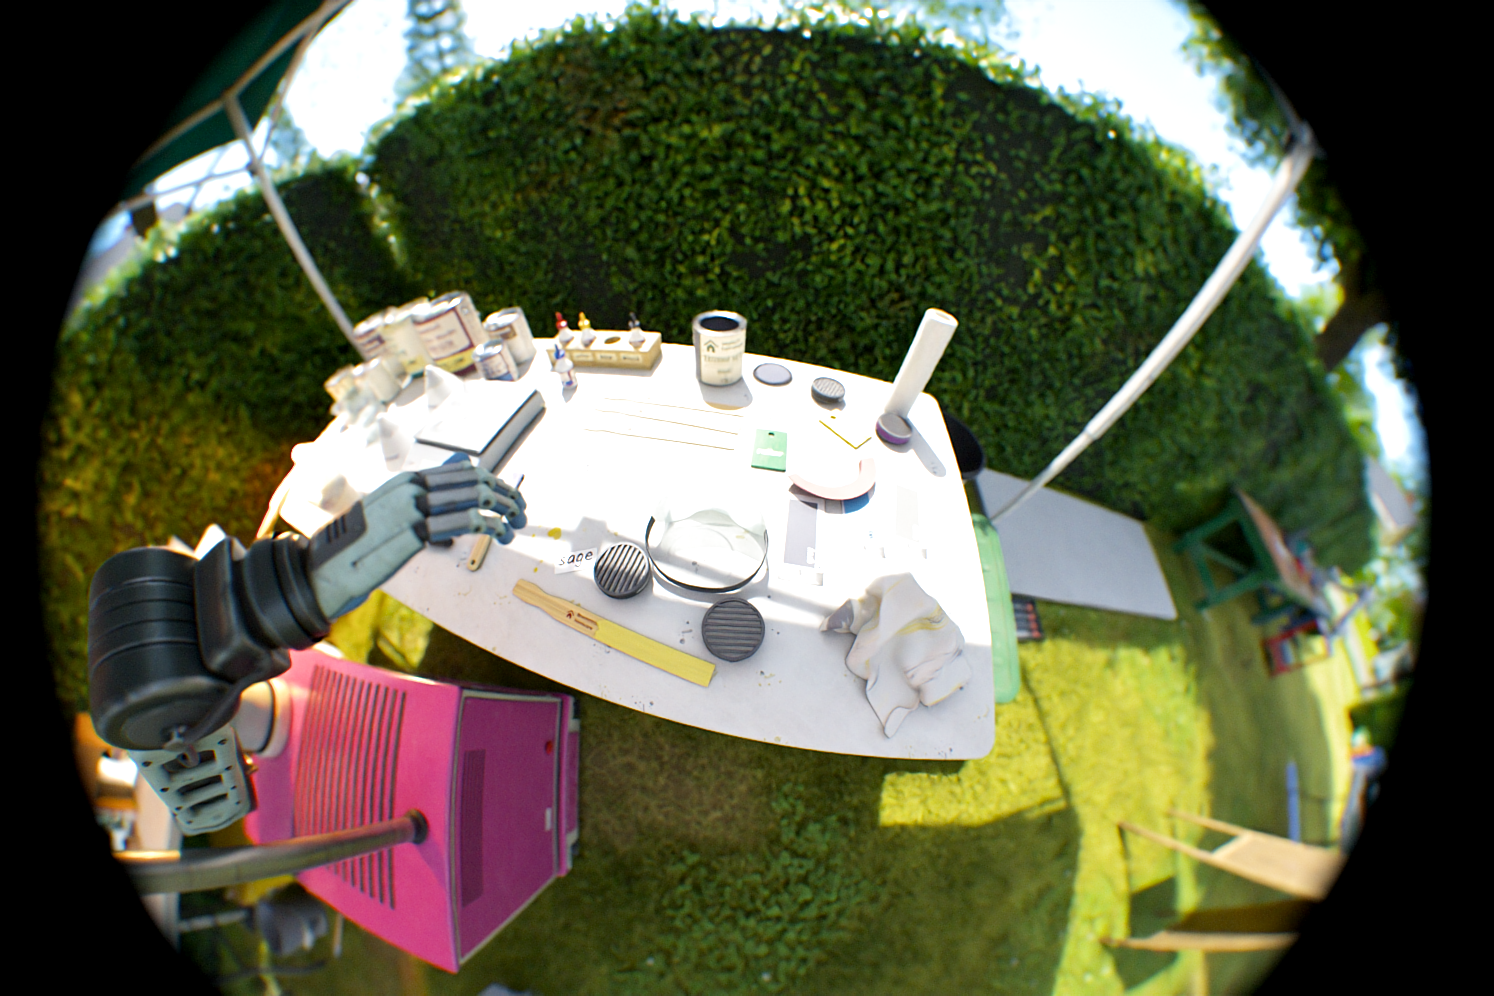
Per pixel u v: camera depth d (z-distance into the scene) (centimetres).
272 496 74.6
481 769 40.8
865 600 38.2
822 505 48.3
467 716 41.3
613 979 42.1
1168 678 81.6
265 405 61.8
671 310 132.6
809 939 53.7
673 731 87.2
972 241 75.6
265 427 65.4
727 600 37.3
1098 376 93.2
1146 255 44.5
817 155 68.1
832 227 88.0
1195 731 61.5
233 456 51.8
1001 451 146.7
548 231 103.4
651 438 54.9
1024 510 136.0
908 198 73.4
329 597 9.3
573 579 40.6
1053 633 105.8
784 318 126.7
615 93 54.3
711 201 86.9
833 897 59.6
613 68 47.2
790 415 59.5
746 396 62.2
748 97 56.6
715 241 101.4
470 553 41.6
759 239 99.9
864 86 45.9
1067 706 85.6
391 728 34.7
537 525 44.8
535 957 43.3
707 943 51.1
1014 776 74.0
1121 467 122.4
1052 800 66.2
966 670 31.9
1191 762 53.4
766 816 76.9
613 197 87.2
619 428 55.7
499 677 92.4
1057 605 111.5
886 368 125.2
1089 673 90.0
